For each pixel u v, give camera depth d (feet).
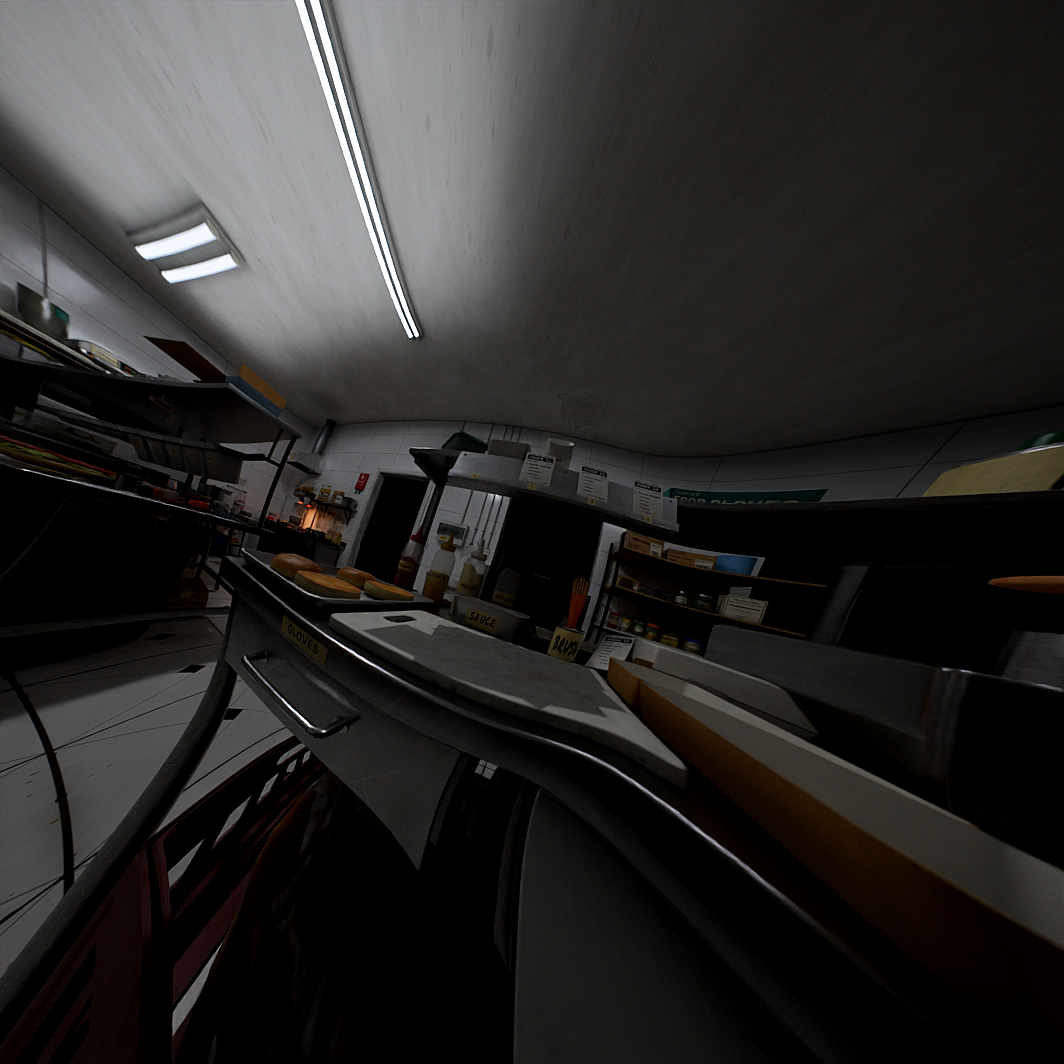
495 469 2.082
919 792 0.900
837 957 0.374
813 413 5.587
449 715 0.598
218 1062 1.168
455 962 1.400
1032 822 0.863
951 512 1.302
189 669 3.426
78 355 7.464
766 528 1.544
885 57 3.287
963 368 5.114
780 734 0.817
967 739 0.883
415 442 11.100
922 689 0.914
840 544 1.616
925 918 0.390
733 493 1.627
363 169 4.010
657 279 4.044
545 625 19.125
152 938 1.003
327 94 3.815
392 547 25.255
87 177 6.579
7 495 2.355
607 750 0.504
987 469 1.441
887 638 10.354
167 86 4.786
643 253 3.888
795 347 4.678
